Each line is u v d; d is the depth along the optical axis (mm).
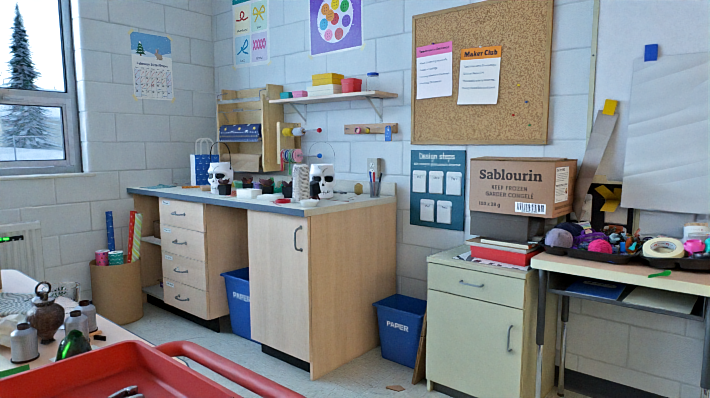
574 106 2125
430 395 2208
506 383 1959
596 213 2103
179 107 3633
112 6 3207
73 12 3096
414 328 2412
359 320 2591
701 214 1864
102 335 1105
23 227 2824
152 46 3435
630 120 1960
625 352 2085
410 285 2794
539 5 2165
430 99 2573
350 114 2966
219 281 2920
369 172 2664
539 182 1950
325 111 3103
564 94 2149
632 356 2069
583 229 1967
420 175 2667
